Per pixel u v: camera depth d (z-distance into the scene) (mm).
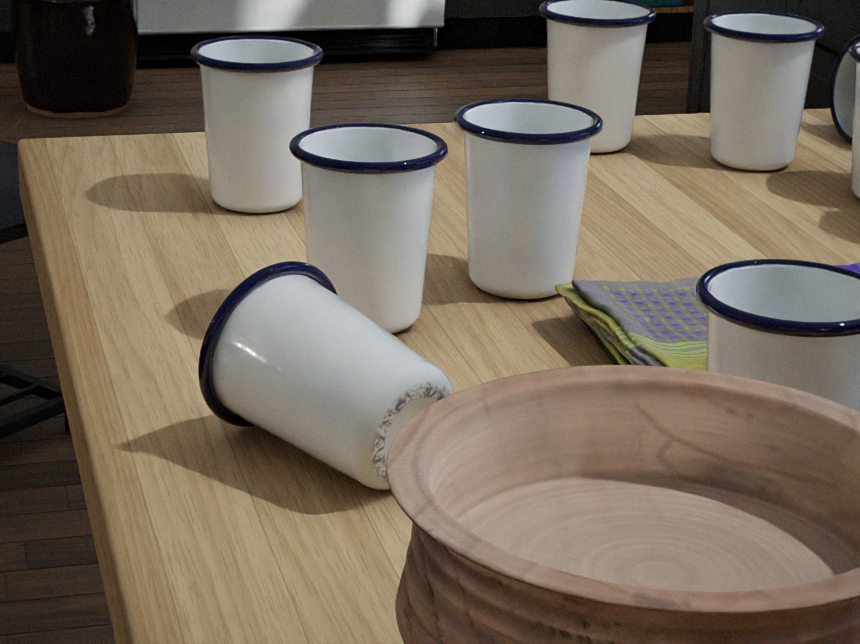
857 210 1245
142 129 4615
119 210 1194
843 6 3596
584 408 680
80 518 2677
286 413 826
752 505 672
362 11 5241
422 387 809
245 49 1216
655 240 1172
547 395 674
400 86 5104
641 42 1330
